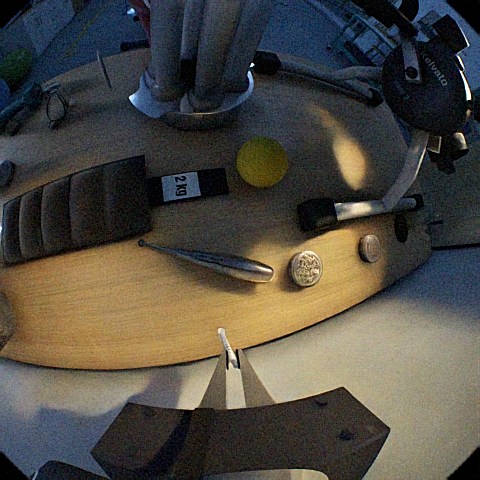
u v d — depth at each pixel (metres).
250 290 0.260
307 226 0.263
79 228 0.189
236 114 0.269
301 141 0.304
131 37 0.941
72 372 0.191
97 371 0.210
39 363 0.162
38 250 0.176
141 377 0.209
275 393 0.161
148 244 0.229
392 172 0.372
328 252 0.296
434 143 0.193
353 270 0.308
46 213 0.173
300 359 0.215
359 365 0.163
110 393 0.162
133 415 0.055
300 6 1.748
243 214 0.267
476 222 0.295
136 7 0.145
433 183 0.457
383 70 0.176
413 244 0.373
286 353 0.238
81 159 0.215
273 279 0.269
